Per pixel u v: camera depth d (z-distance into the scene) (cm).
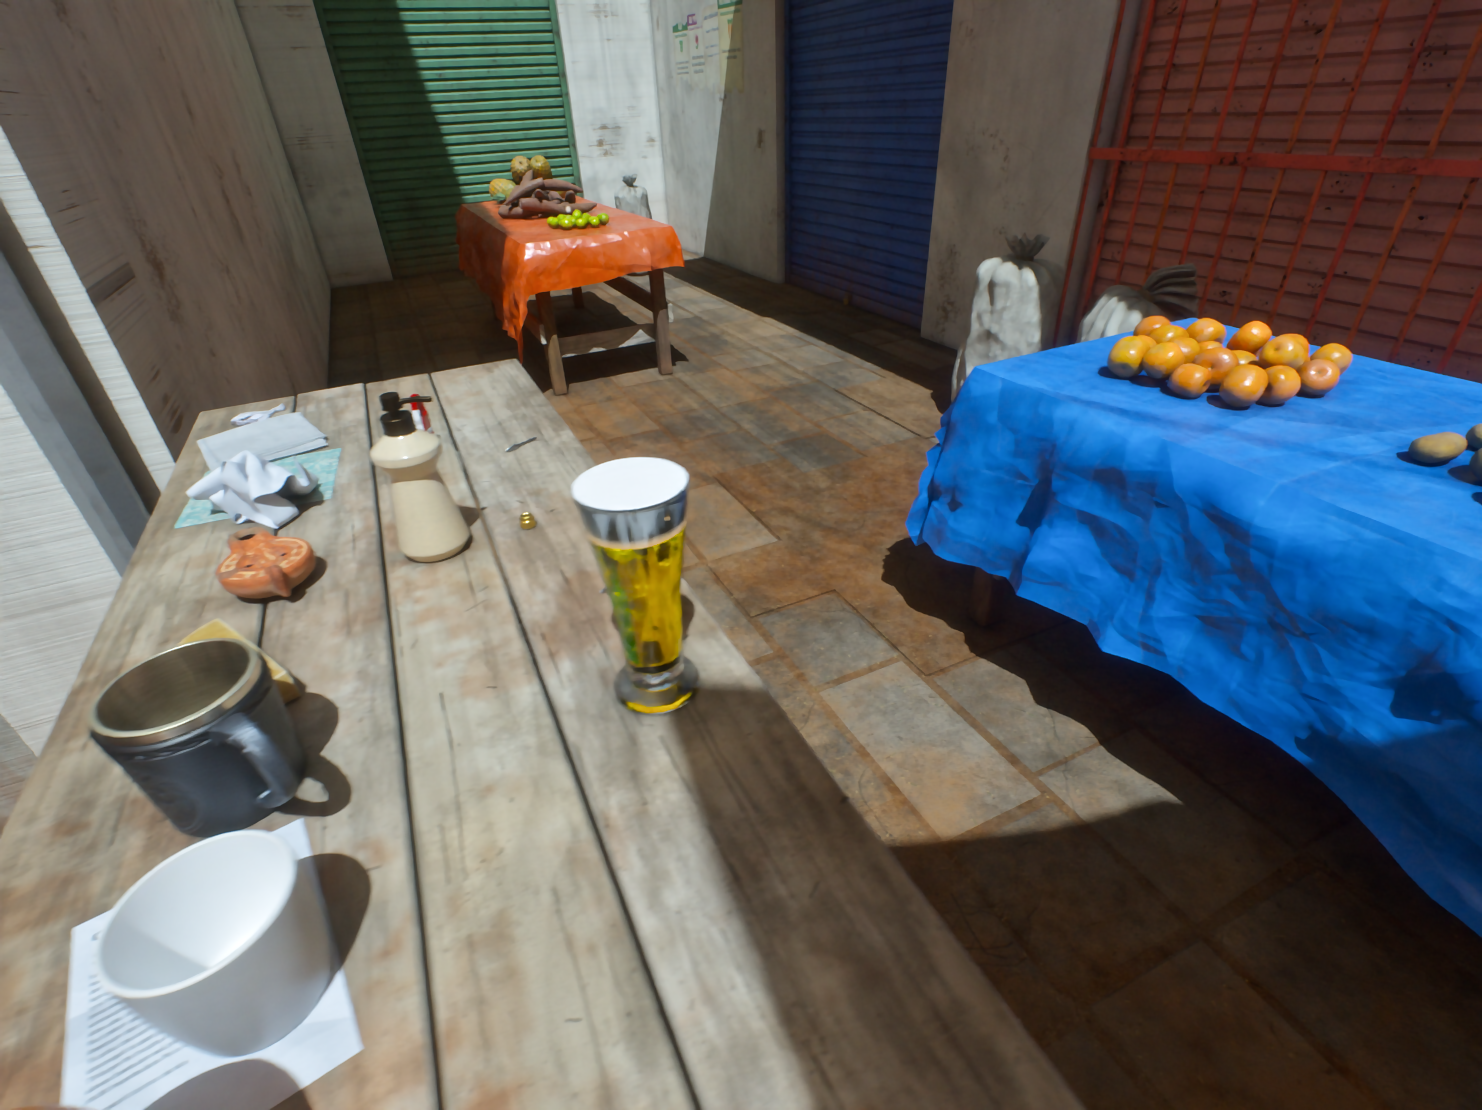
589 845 45.8
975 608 184.4
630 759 51.8
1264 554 106.1
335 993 38.8
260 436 106.7
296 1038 36.9
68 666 134.8
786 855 44.6
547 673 60.1
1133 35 266.4
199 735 43.2
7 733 135.9
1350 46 213.3
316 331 402.9
